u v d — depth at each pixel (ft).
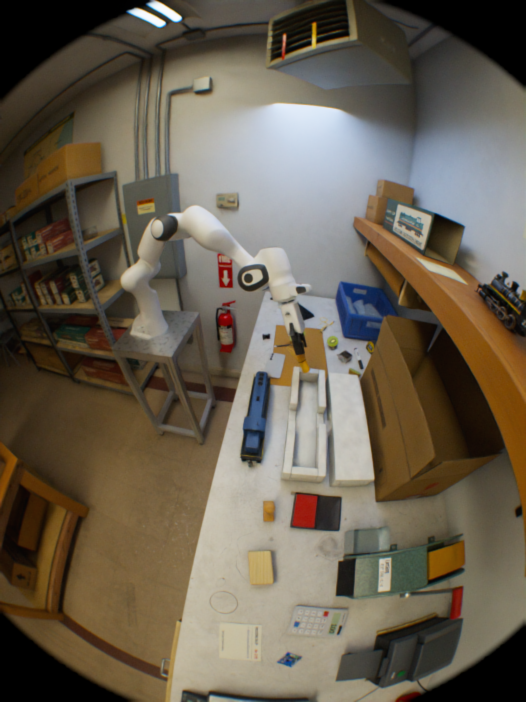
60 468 4.080
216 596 1.194
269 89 2.165
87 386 6.322
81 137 2.395
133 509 3.867
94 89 1.419
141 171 3.340
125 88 1.734
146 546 3.289
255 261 2.317
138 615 1.933
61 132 2.040
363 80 1.212
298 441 2.391
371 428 2.459
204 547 1.551
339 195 3.509
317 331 3.979
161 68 1.501
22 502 2.468
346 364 3.399
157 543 3.400
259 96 2.289
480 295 1.237
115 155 2.979
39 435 4.585
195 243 4.480
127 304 5.735
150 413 4.755
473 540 1.070
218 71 1.825
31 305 4.420
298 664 0.609
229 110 2.518
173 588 2.686
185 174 3.453
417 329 2.481
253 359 3.398
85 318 5.477
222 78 1.965
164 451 5.097
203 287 5.197
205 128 2.782
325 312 4.477
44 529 2.298
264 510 1.698
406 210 2.173
